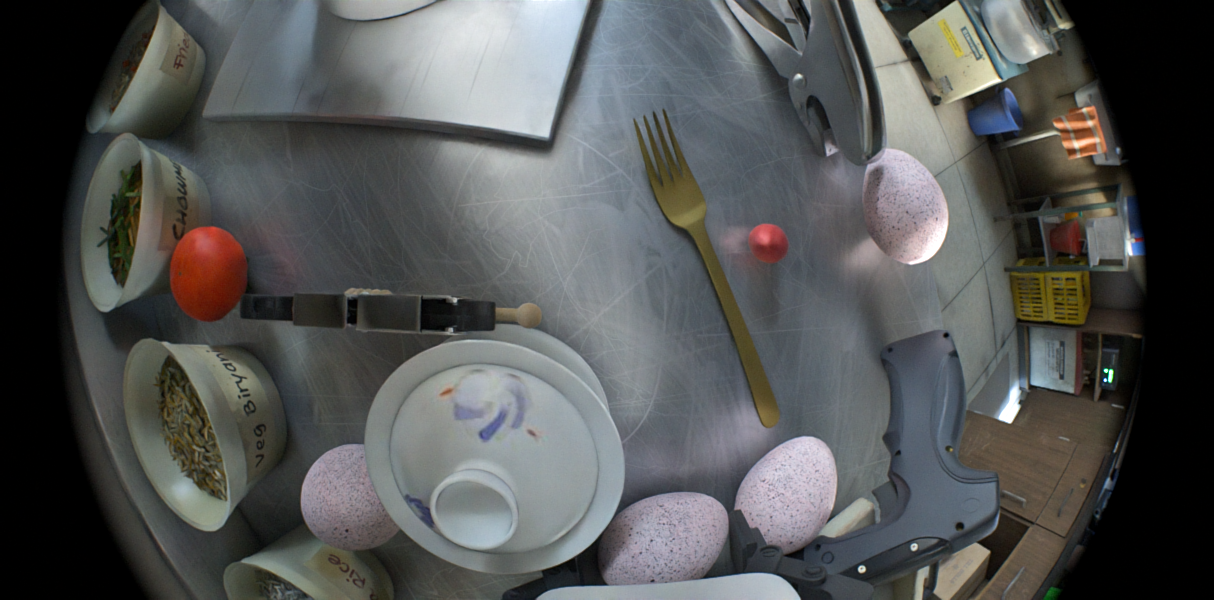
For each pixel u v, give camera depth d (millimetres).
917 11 1209
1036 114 911
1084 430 758
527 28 167
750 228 199
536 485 113
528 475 113
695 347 197
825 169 204
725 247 197
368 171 173
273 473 169
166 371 115
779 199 201
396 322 130
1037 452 706
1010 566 482
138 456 93
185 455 116
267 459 146
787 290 203
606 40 186
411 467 110
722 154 196
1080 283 845
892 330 216
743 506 173
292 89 151
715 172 195
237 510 162
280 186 166
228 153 158
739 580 98
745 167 198
